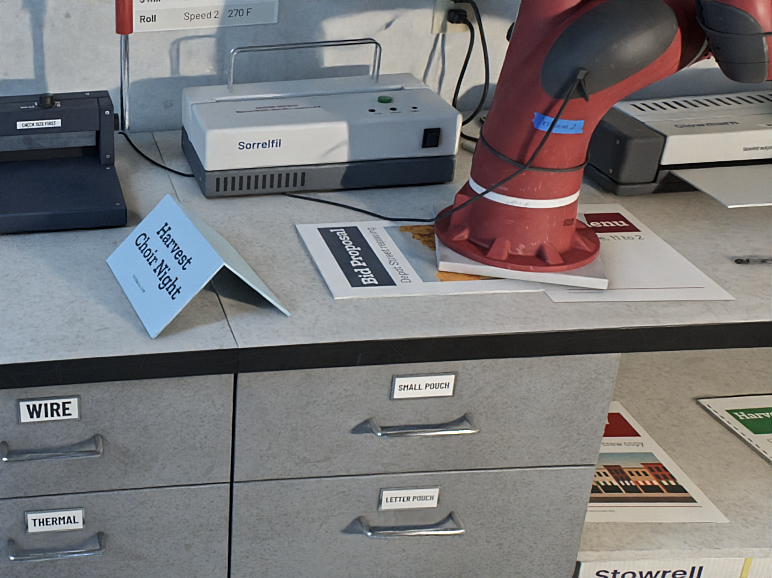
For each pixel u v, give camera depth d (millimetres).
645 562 1628
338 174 1643
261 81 1915
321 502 1400
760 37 1152
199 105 1700
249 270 1401
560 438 1371
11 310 1369
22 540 1398
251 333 1295
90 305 1372
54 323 1335
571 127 1294
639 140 1555
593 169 1647
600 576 1636
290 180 1642
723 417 1759
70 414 1306
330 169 1638
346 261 1447
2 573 1422
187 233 1360
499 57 1925
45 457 1292
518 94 1314
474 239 1433
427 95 1692
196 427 1331
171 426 1328
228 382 1302
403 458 1373
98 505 1380
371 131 1613
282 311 1340
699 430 1743
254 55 1891
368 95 1705
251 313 1338
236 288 1397
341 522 1418
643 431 1739
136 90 1907
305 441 1352
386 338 1276
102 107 1662
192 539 1417
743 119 1599
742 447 1706
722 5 1163
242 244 1512
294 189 1650
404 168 1646
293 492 1390
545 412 1351
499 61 1929
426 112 1623
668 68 1249
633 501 1595
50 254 1509
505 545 1451
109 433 1327
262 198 1653
